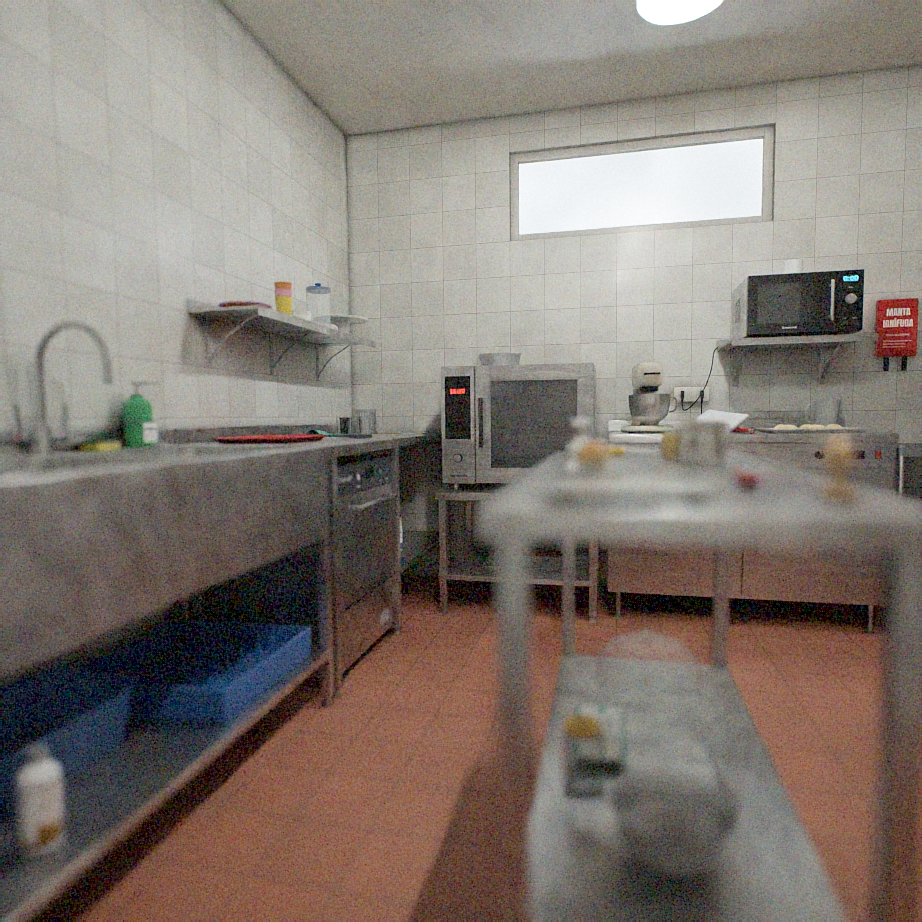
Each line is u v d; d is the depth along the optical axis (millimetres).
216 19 2527
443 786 1671
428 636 2817
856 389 3240
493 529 763
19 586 989
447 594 3157
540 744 1879
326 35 2783
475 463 3075
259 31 2749
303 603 2274
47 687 1593
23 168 1697
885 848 701
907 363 3179
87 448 1840
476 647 2676
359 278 3818
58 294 1807
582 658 1899
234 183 2654
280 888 1314
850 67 3090
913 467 3206
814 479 1025
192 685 1703
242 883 1330
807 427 2821
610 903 944
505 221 3592
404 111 3481
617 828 1027
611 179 3511
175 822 1534
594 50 2921
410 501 3845
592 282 3505
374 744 1890
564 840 1086
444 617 3082
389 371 3817
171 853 1424
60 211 1812
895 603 680
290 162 3120
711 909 931
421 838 1465
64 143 1824
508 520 758
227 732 1574
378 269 3786
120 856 1417
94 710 1412
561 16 2670
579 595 3433
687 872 957
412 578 3838
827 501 761
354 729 1983
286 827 1511
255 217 2813
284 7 2591
